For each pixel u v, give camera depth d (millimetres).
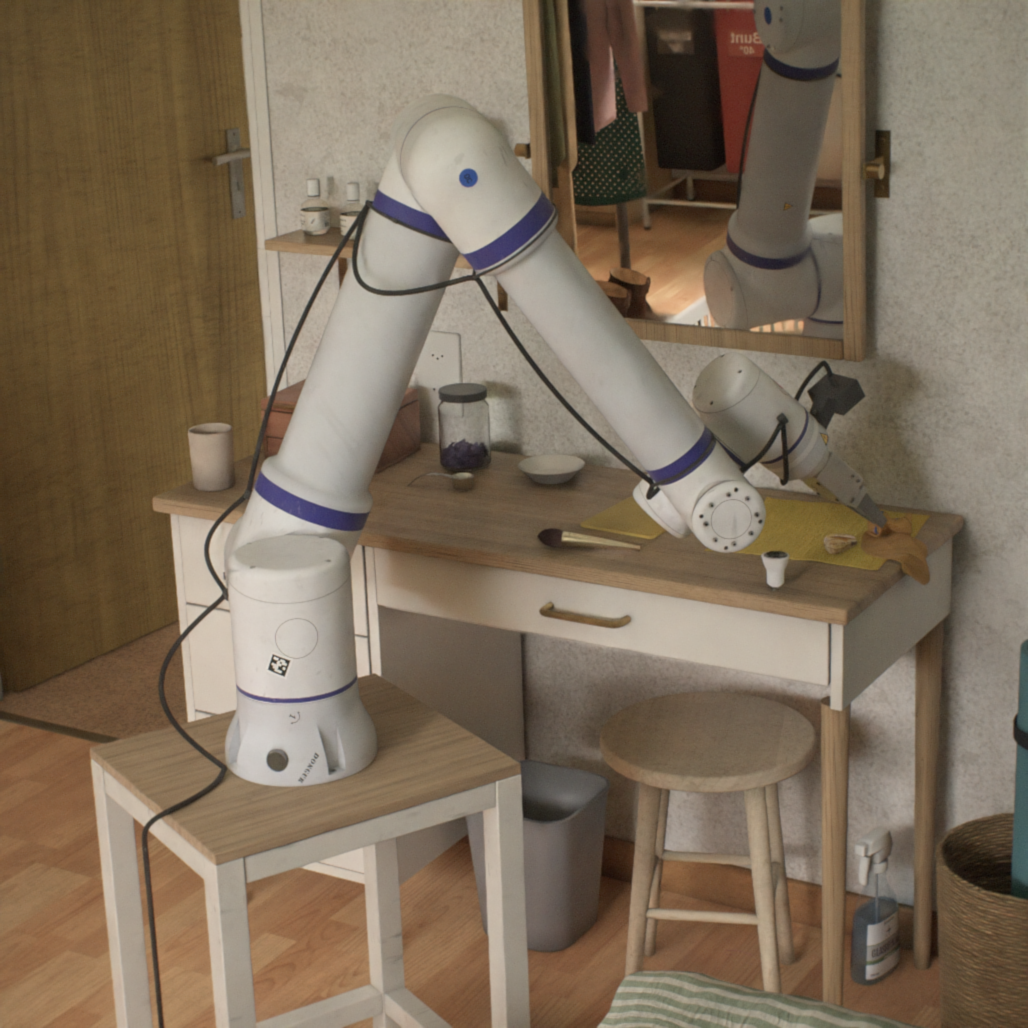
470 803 2908
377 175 3808
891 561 3231
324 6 3764
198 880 4015
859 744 3649
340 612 2873
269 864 2764
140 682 4908
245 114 5164
